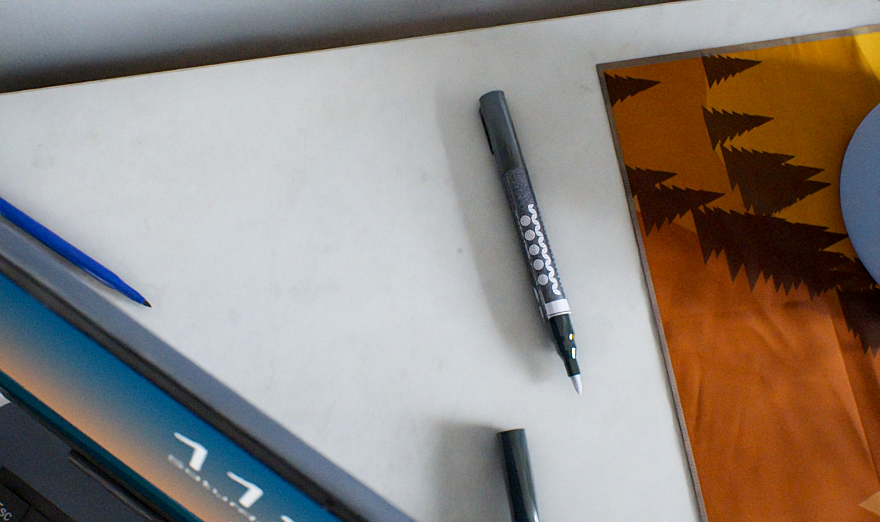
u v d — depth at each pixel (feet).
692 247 1.333
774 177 1.368
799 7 1.460
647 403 1.269
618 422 1.260
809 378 1.279
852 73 1.422
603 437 1.254
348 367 1.275
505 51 1.427
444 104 1.398
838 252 1.335
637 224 1.342
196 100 1.392
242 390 1.263
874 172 1.228
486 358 1.283
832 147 1.384
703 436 1.253
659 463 1.245
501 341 1.291
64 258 1.314
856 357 1.289
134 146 1.368
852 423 1.262
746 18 1.452
